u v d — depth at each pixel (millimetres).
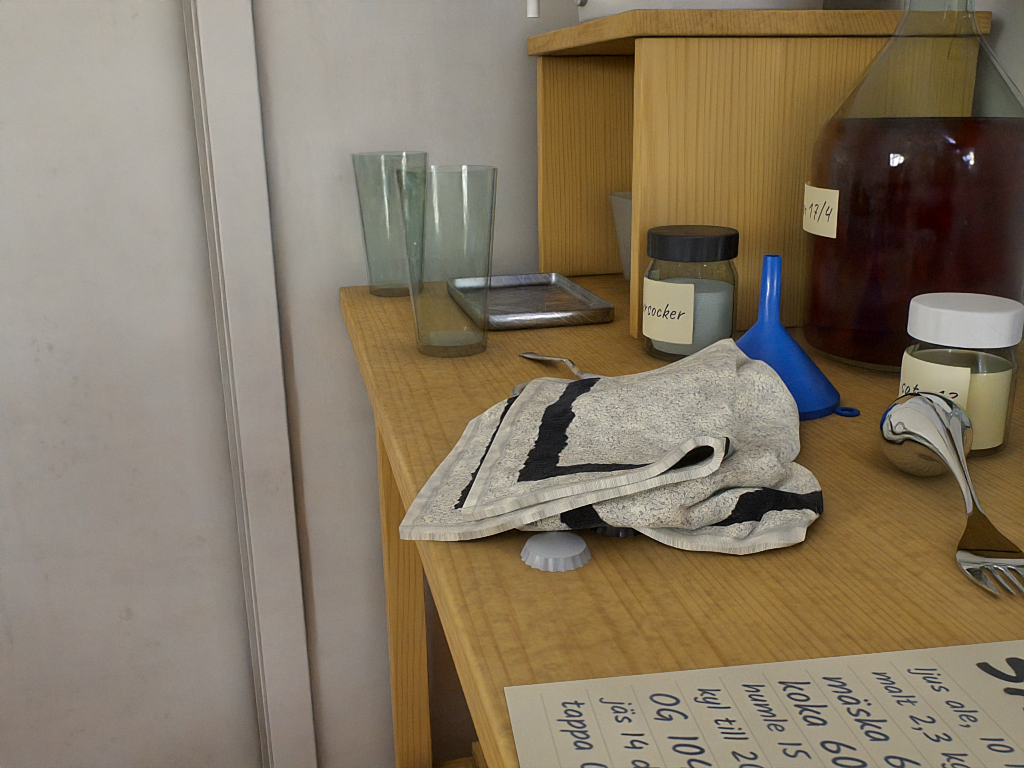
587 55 1065
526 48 1091
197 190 1123
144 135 1094
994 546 430
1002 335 527
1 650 1217
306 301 1110
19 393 1138
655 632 375
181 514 1224
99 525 1203
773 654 359
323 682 1249
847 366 739
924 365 546
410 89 1073
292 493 1157
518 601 400
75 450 1171
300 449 1157
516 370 743
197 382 1183
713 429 513
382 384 712
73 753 1278
